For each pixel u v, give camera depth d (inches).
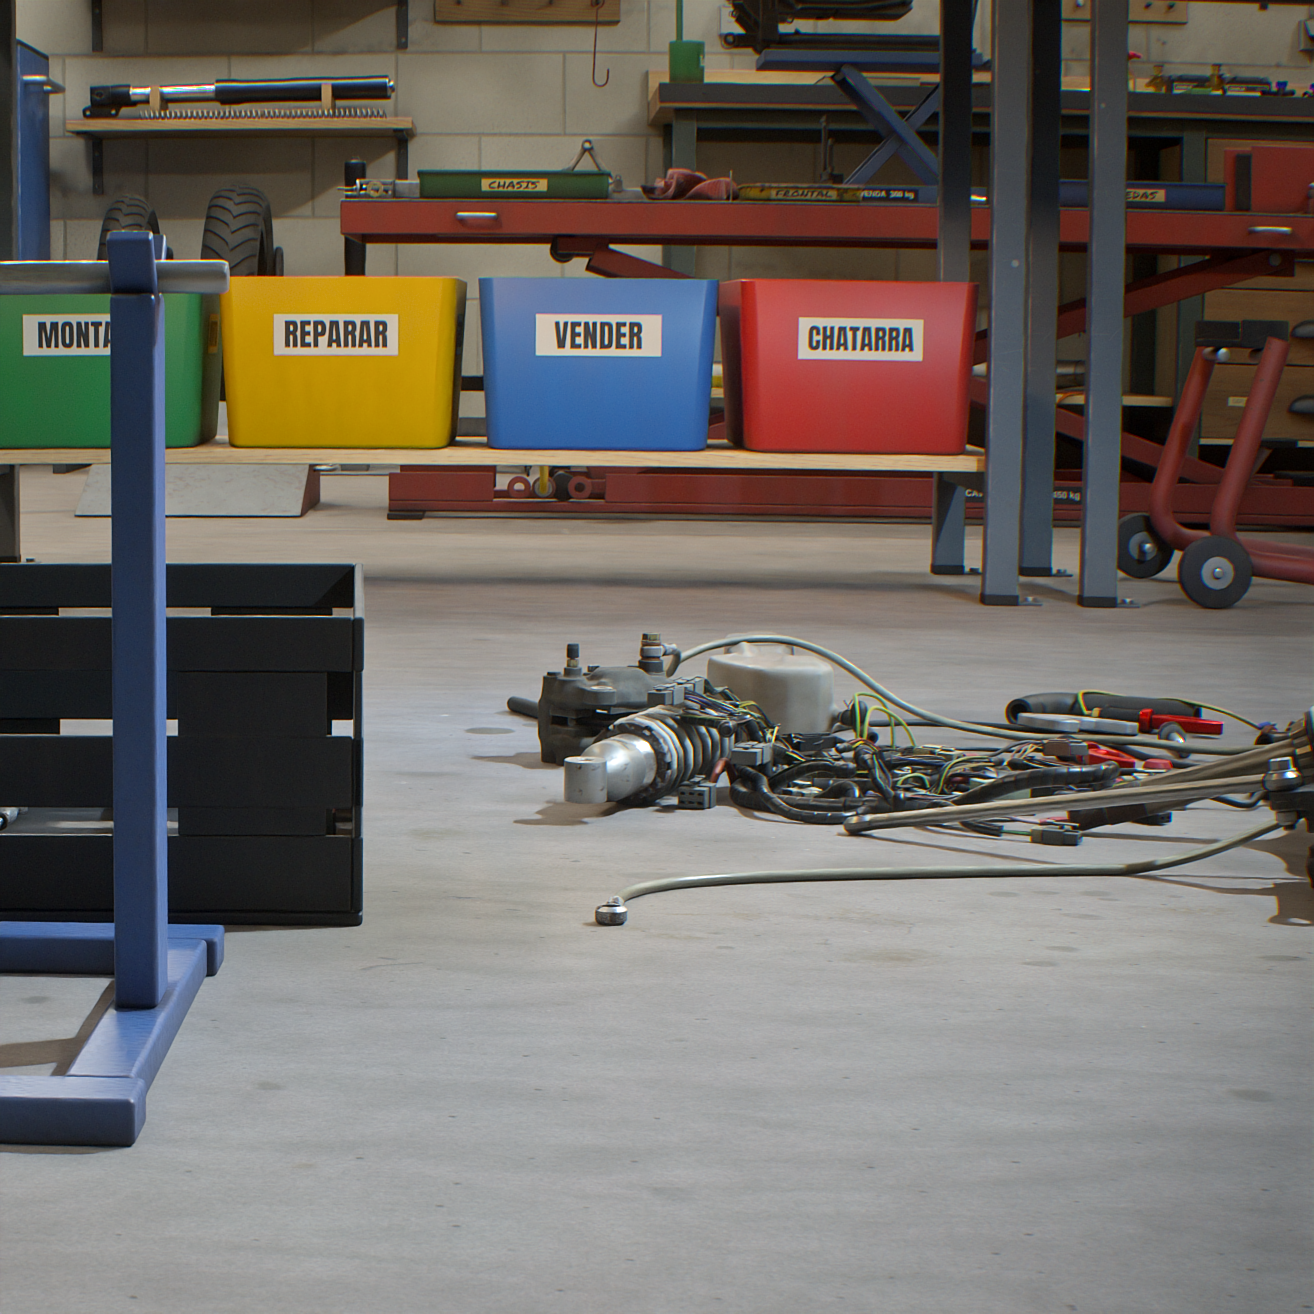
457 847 78.49
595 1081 54.11
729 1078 54.26
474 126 294.95
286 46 295.29
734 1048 56.52
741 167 293.09
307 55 295.25
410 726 102.27
